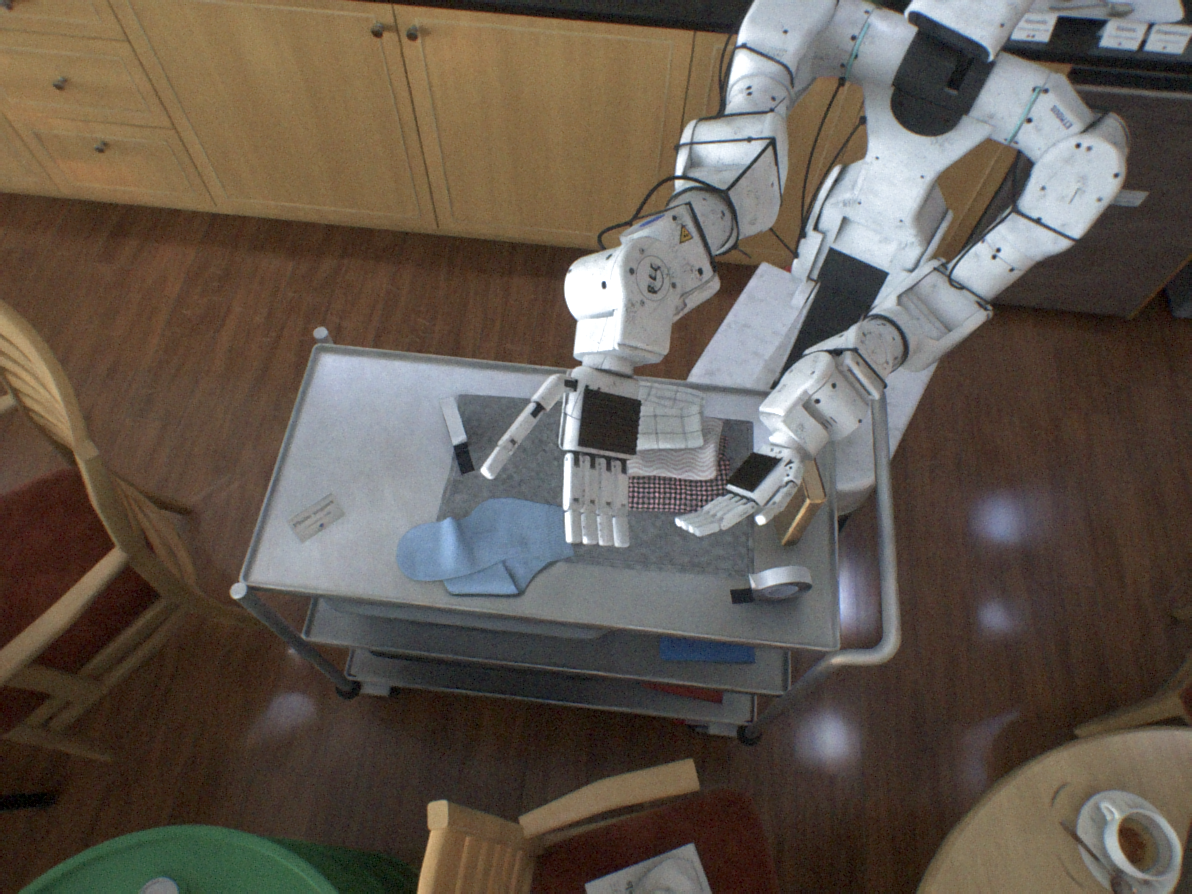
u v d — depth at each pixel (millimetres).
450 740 1986
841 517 2054
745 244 2490
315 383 1455
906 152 1250
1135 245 2290
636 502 1337
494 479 1372
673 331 2547
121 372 2441
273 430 2362
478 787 1939
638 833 1473
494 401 1440
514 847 1266
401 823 1901
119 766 1945
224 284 2597
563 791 1938
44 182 2586
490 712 2017
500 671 1879
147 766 1946
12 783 1924
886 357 1127
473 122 2196
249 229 2701
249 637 2090
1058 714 2041
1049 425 2418
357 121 2236
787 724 2017
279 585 1269
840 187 1429
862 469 1916
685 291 864
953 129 1173
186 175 2490
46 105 2306
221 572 2167
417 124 2231
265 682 2040
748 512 1054
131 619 1673
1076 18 1863
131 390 2414
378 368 1472
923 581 2192
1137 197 2143
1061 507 2298
